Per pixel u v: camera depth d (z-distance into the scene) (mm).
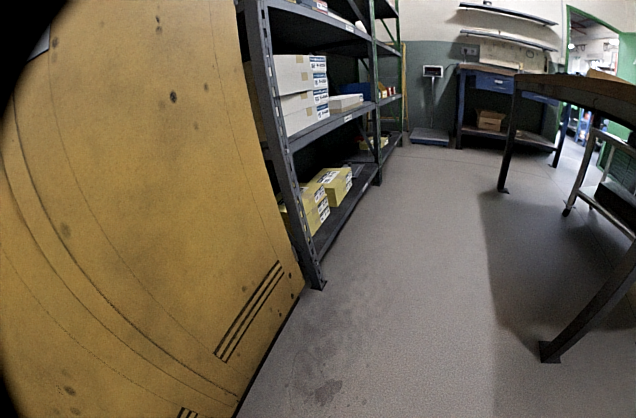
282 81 492
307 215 809
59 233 95
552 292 750
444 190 1416
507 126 2251
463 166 1740
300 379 598
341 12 1204
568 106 1370
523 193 1378
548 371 523
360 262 964
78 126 89
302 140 583
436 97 2316
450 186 1458
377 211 1258
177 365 289
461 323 711
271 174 1105
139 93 161
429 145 2206
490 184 1480
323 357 654
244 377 482
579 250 912
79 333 117
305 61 560
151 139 211
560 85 495
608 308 333
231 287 438
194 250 335
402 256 977
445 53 1917
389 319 749
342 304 807
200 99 271
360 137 1873
